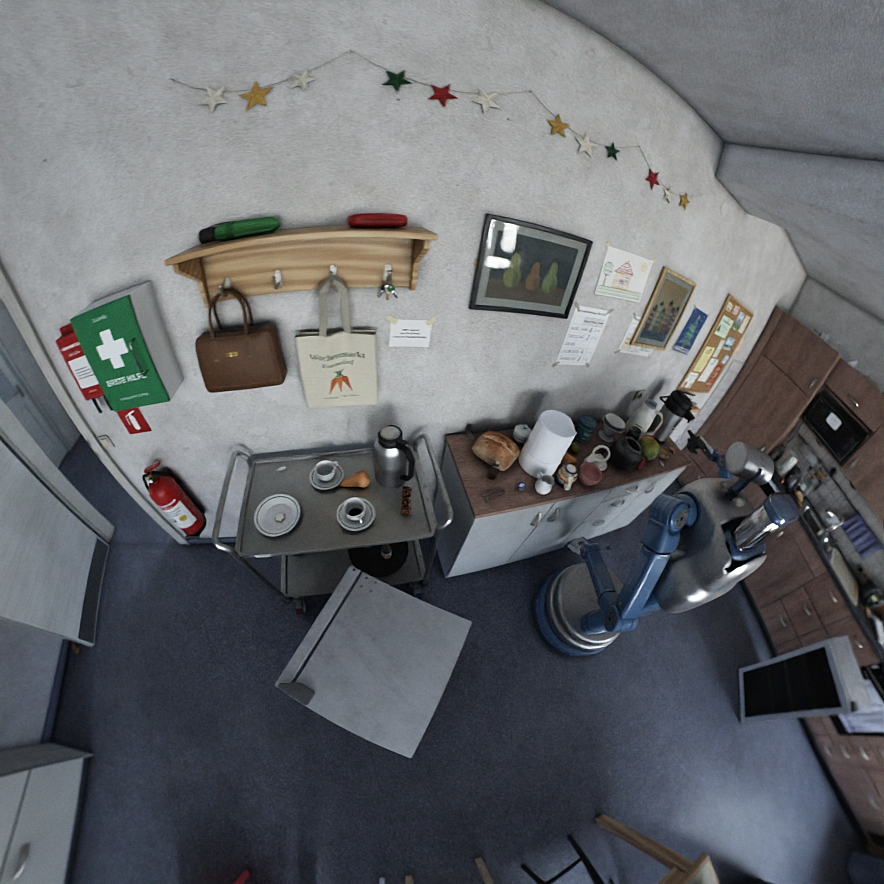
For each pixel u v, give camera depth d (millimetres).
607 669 1342
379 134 495
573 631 1307
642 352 1318
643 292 1040
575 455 1409
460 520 1317
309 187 560
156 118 222
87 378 593
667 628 1511
